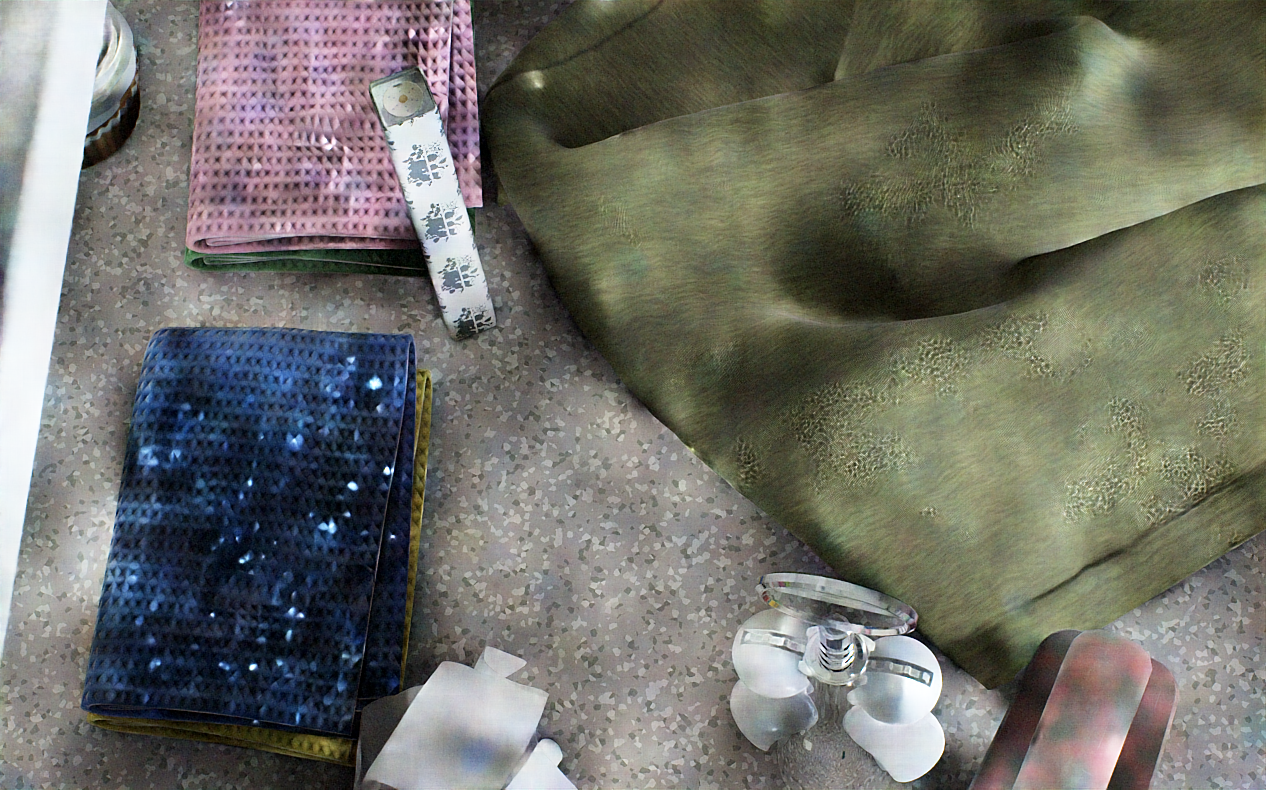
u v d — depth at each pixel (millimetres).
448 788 863
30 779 931
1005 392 933
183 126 1025
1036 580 919
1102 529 933
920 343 933
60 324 997
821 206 964
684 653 933
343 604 913
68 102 429
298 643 909
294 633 911
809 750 864
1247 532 930
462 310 963
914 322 941
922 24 998
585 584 945
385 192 972
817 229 966
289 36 1000
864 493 923
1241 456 936
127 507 931
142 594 918
